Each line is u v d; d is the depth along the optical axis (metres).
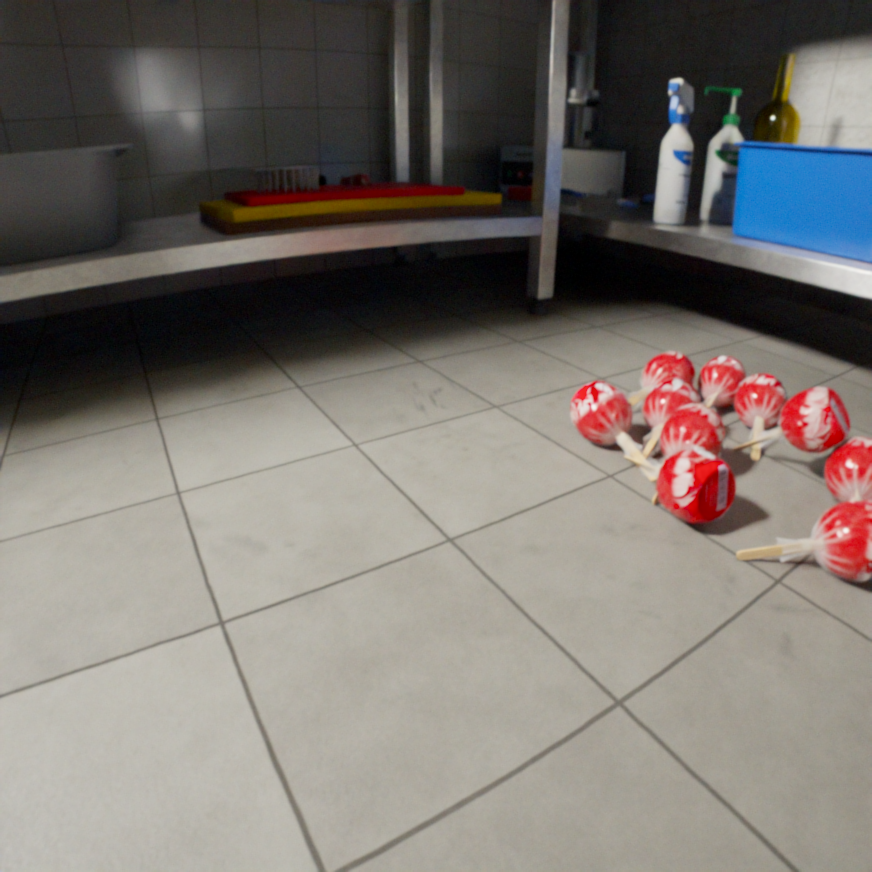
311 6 1.231
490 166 1.690
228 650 0.363
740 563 0.440
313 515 0.509
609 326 1.064
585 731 0.308
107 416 0.699
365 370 0.841
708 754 0.288
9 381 0.824
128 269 0.702
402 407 0.722
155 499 0.527
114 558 0.444
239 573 0.435
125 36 1.060
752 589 0.411
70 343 1.001
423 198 0.962
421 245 1.680
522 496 0.538
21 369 0.875
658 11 1.426
